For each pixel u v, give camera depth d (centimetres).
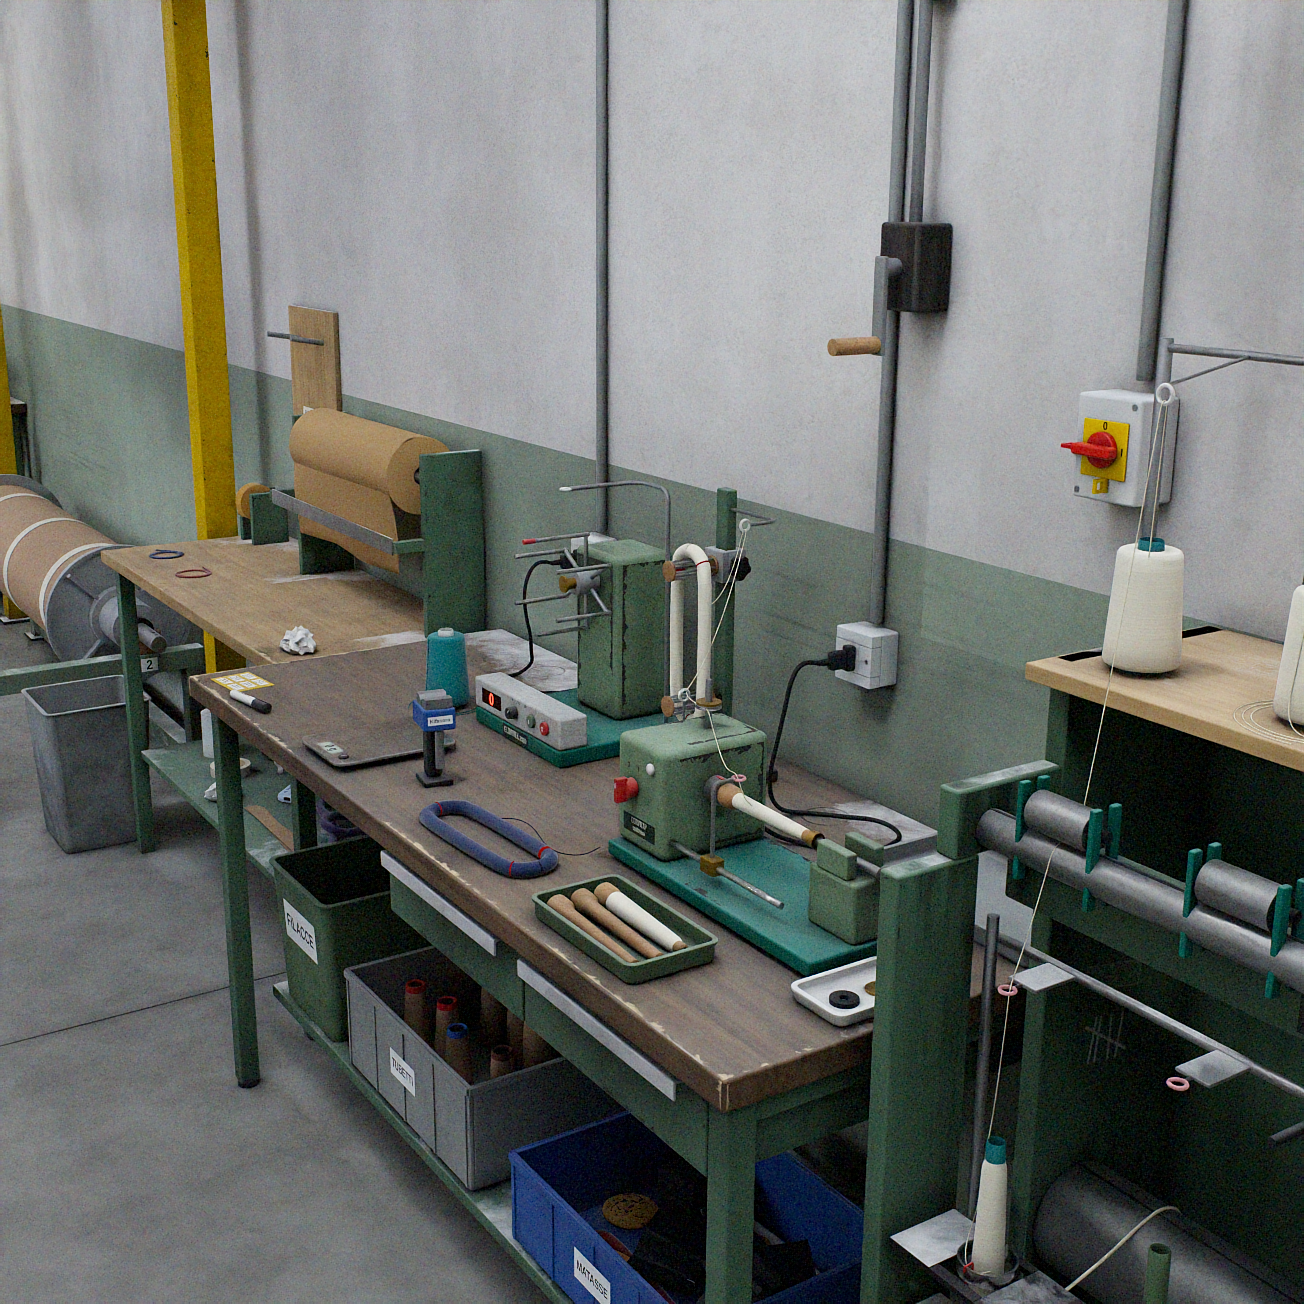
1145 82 195.4
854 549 252.8
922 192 224.9
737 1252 186.7
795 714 271.6
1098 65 200.8
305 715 295.6
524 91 316.4
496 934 217.6
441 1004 295.2
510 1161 253.4
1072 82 204.6
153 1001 374.8
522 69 315.8
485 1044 314.8
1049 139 208.9
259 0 420.9
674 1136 191.6
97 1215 296.7
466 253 345.7
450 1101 271.0
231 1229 293.1
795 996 192.3
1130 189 199.4
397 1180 308.0
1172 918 156.7
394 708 300.0
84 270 594.3
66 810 452.4
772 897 205.6
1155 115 194.8
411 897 248.0
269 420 457.8
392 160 369.1
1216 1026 203.4
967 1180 251.5
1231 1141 204.0
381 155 373.5
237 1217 296.5
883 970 177.7
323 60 392.9
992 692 231.8
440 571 351.4
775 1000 193.0
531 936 209.2
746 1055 180.7
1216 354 171.7
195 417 450.3
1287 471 186.6
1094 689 173.1
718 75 264.6
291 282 429.7
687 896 216.8
